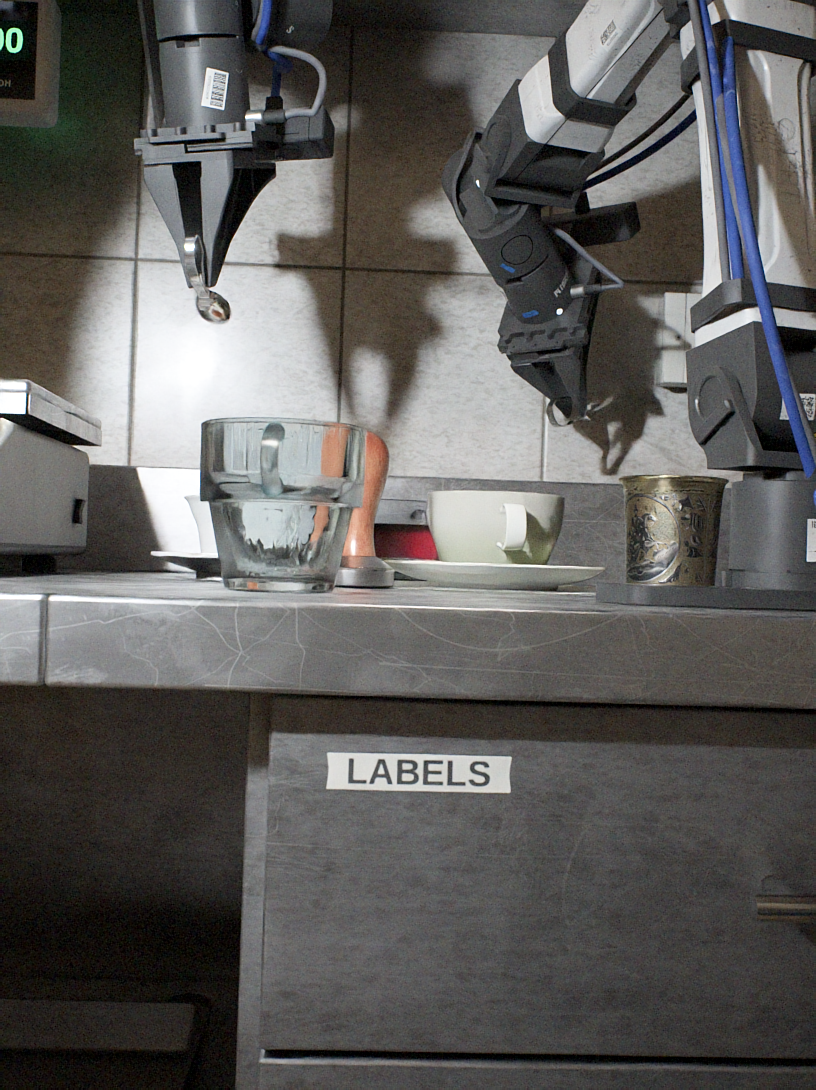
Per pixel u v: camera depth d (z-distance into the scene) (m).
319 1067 0.572
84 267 1.242
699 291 1.268
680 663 0.559
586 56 0.883
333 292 1.252
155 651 0.549
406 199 1.256
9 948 1.215
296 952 0.572
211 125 0.827
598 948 0.578
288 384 1.250
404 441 1.255
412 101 1.257
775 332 0.656
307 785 0.573
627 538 0.899
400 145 1.256
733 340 0.706
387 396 1.254
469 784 0.575
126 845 1.221
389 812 0.574
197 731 1.224
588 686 0.557
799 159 0.722
